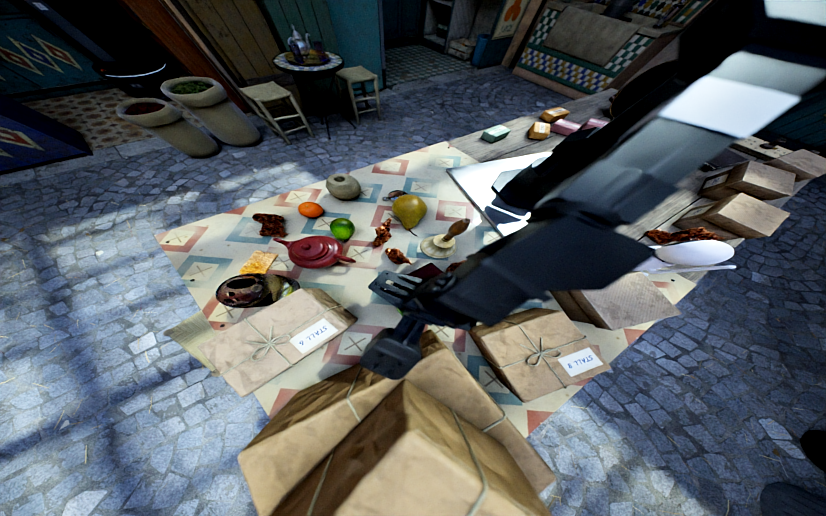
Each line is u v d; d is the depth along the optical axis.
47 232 1.159
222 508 0.702
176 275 1.075
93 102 1.742
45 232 1.158
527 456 0.176
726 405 0.911
